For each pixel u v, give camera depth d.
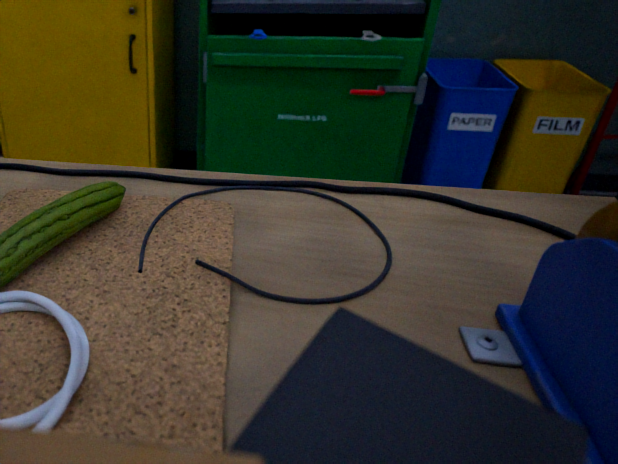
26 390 0.333
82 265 0.441
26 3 1.719
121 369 0.345
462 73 1.922
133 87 1.780
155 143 1.867
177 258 0.445
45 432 0.144
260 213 0.508
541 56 1.877
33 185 0.573
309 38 1.510
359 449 0.178
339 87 1.557
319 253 0.450
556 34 1.835
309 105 1.601
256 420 0.188
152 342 0.364
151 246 0.461
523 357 0.337
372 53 1.493
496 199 0.513
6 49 1.811
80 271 0.435
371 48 1.487
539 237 0.458
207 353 0.354
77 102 1.850
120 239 0.472
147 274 0.428
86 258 0.450
